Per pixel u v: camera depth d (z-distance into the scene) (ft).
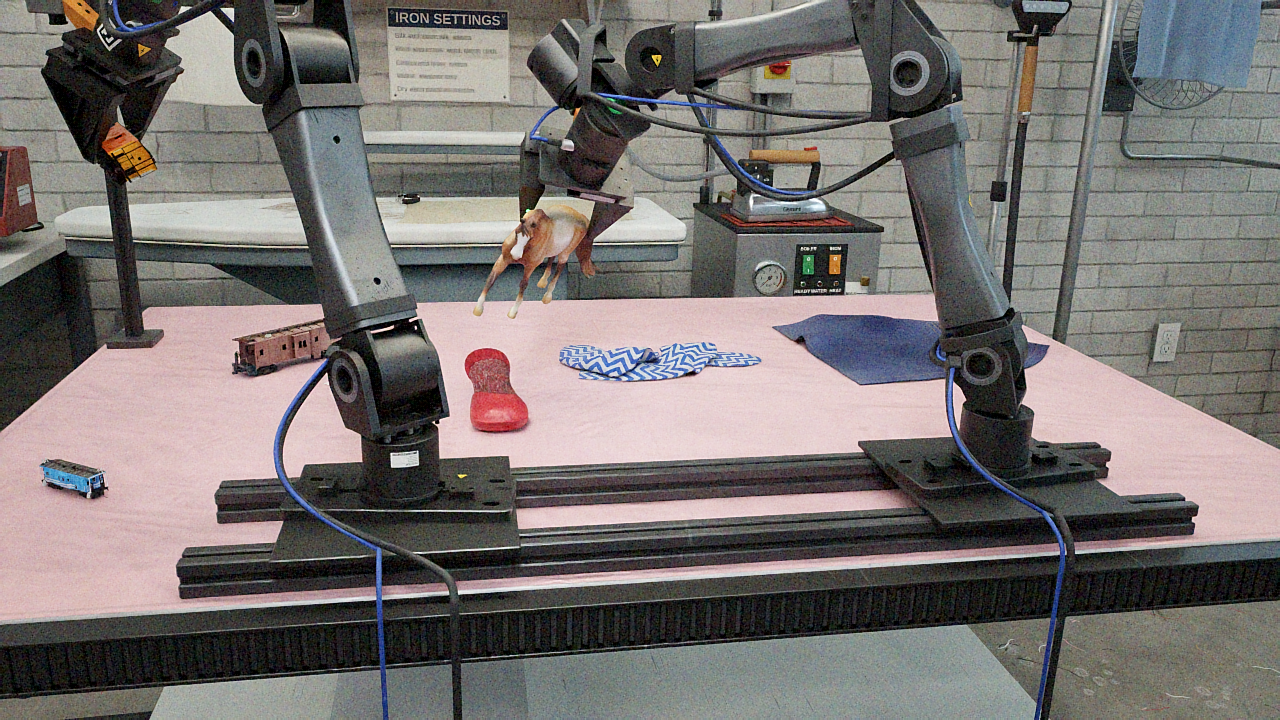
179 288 7.793
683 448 3.593
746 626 2.683
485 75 7.754
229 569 2.530
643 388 4.226
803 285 6.941
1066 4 7.178
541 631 2.582
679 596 2.630
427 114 7.774
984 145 8.751
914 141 2.900
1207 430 3.910
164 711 5.075
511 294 6.479
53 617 2.449
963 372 2.972
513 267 6.430
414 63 7.628
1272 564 2.937
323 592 2.585
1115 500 2.969
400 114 7.736
